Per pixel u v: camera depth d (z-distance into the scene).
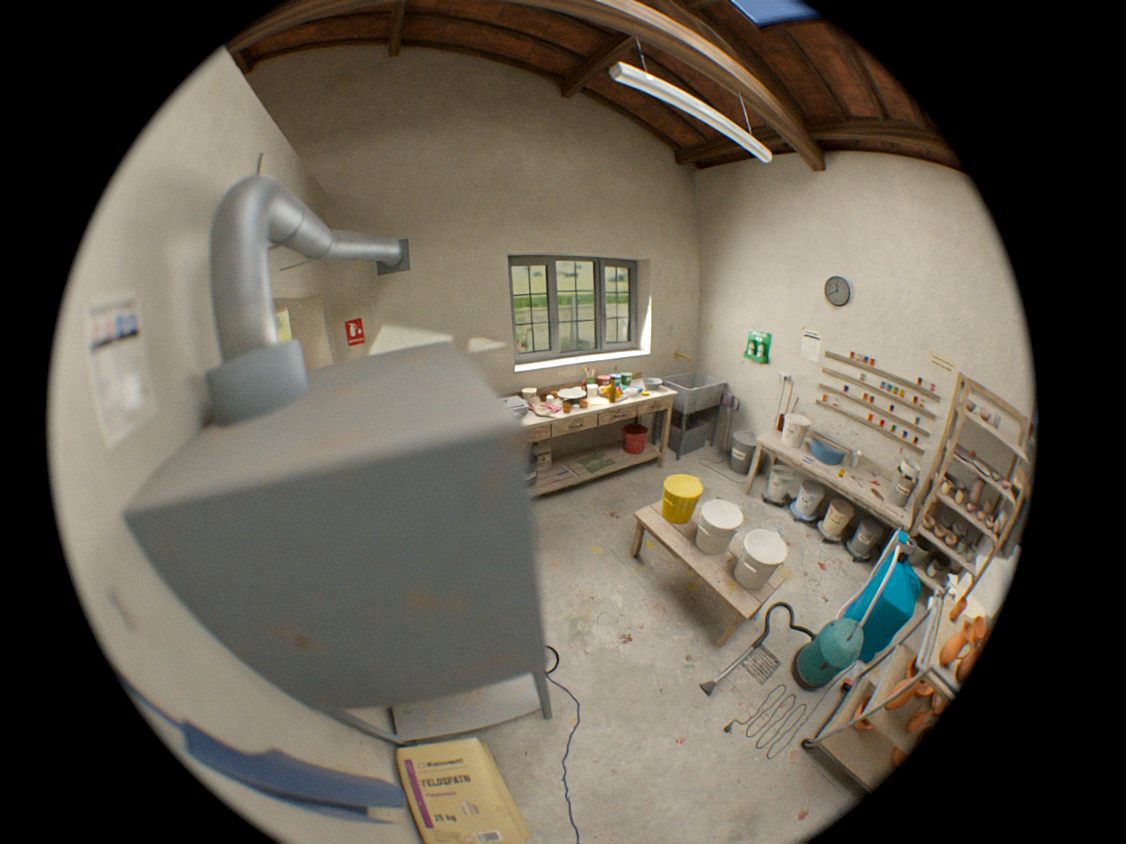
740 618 1.166
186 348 0.394
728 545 1.516
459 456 0.368
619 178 2.362
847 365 1.764
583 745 0.910
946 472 0.780
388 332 2.179
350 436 0.371
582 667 1.361
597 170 2.257
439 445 0.353
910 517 0.988
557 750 0.893
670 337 3.326
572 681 1.282
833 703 0.596
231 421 0.452
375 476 0.332
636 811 0.489
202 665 0.178
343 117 1.216
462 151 1.791
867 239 1.157
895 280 1.048
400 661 0.476
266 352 0.483
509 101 1.677
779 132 1.016
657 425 3.597
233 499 0.252
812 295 1.926
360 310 2.019
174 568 0.203
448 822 0.352
